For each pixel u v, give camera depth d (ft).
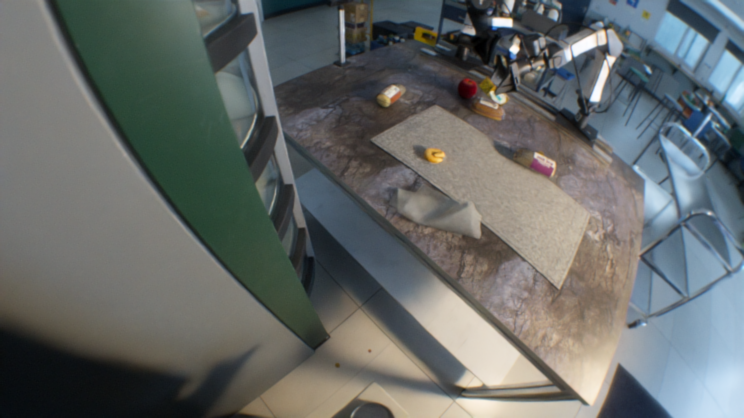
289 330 2.293
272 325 1.926
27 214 0.362
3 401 0.339
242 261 1.211
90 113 0.404
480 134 2.748
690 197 2.374
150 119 0.547
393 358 3.798
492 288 1.765
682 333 3.332
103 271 0.641
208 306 1.197
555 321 1.590
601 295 1.672
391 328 4.077
